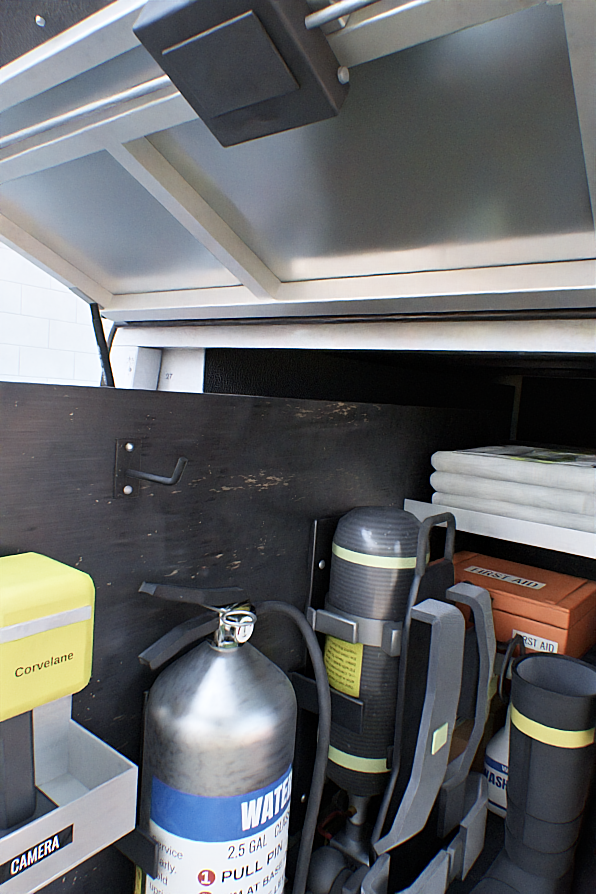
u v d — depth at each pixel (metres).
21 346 3.996
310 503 0.985
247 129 0.533
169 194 0.726
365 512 0.948
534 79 0.469
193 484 0.776
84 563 0.661
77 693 0.672
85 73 0.630
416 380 1.971
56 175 0.829
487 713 0.976
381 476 1.161
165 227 0.857
